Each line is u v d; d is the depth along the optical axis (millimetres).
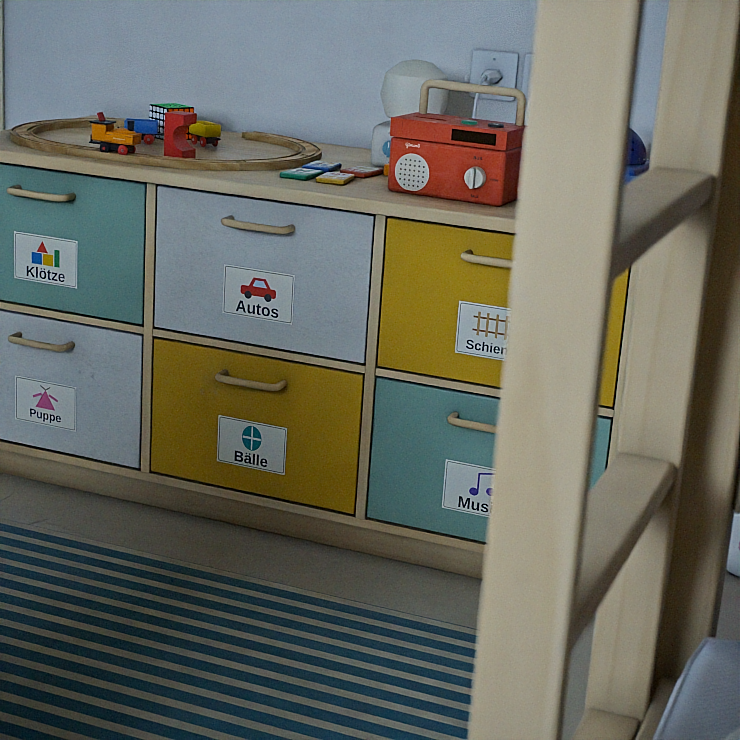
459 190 2351
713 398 1423
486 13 2727
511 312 945
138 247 2523
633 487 1302
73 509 2645
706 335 1410
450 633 2261
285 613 2290
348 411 2451
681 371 1354
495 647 1008
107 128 2523
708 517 1454
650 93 2652
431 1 2759
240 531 2598
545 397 950
